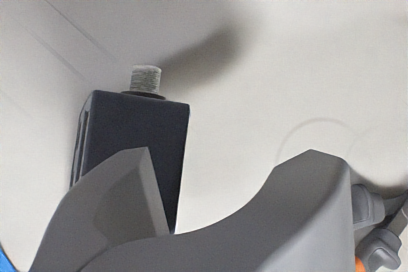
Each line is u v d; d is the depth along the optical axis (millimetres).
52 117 370
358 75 429
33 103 367
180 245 187
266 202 200
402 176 433
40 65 370
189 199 389
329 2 427
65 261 189
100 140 298
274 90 411
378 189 427
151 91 325
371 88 431
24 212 361
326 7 426
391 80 436
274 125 409
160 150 306
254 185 402
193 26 398
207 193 393
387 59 437
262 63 410
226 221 193
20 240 359
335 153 420
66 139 371
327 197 202
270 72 411
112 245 224
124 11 387
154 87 326
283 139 410
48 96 370
